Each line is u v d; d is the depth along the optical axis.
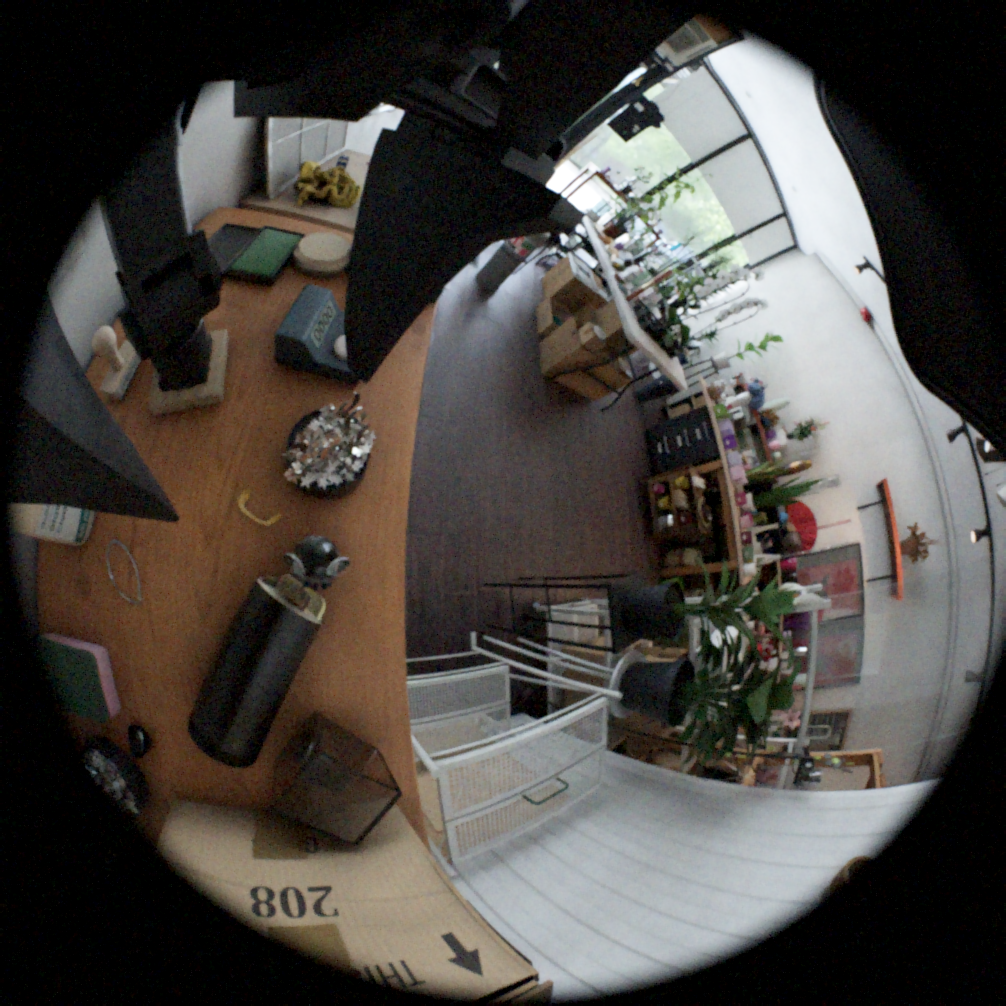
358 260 0.061
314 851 0.081
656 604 0.707
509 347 1.826
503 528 1.465
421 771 0.671
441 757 0.767
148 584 0.113
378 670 0.233
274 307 0.229
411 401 0.326
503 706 0.901
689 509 2.473
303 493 0.232
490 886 0.251
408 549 1.146
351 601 0.237
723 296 2.865
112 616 0.075
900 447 1.197
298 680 0.184
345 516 0.254
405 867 0.096
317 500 0.239
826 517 1.850
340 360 0.255
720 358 2.684
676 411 3.188
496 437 1.575
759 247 2.328
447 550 1.253
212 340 0.167
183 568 0.142
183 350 0.119
